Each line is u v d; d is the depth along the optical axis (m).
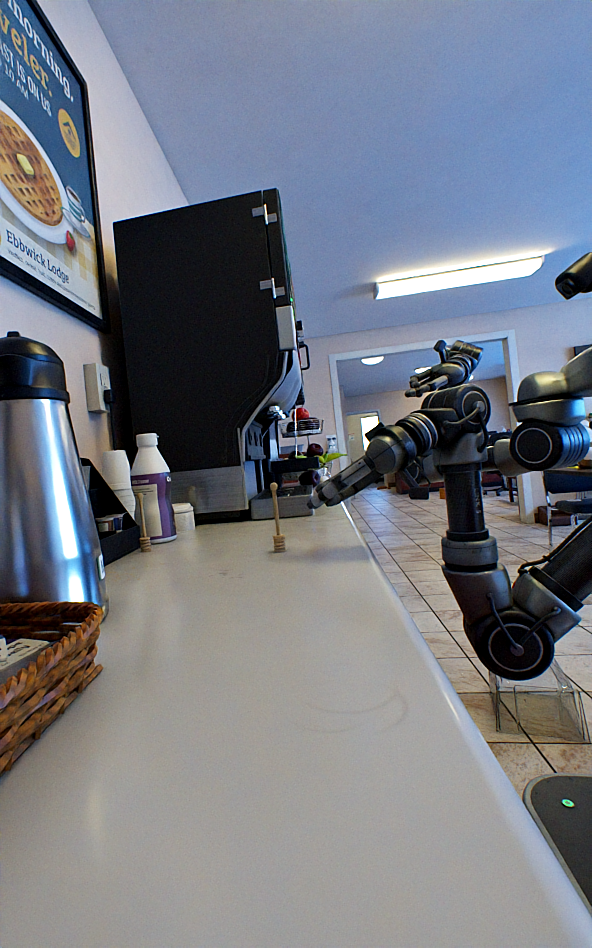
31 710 0.241
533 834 0.170
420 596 3.159
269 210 1.122
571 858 0.840
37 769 0.234
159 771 0.223
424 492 0.640
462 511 0.669
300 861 0.165
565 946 0.129
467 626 0.699
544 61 1.782
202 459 1.163
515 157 2.381
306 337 5.646
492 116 2.057
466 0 1.501
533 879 0.150
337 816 0.184
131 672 0.340
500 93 1.924
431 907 0.144
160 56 1.586
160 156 2.023
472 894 0.147
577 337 5.141
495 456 1.099
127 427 1.358
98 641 0.411
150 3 1.403
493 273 3.840
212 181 2.326
